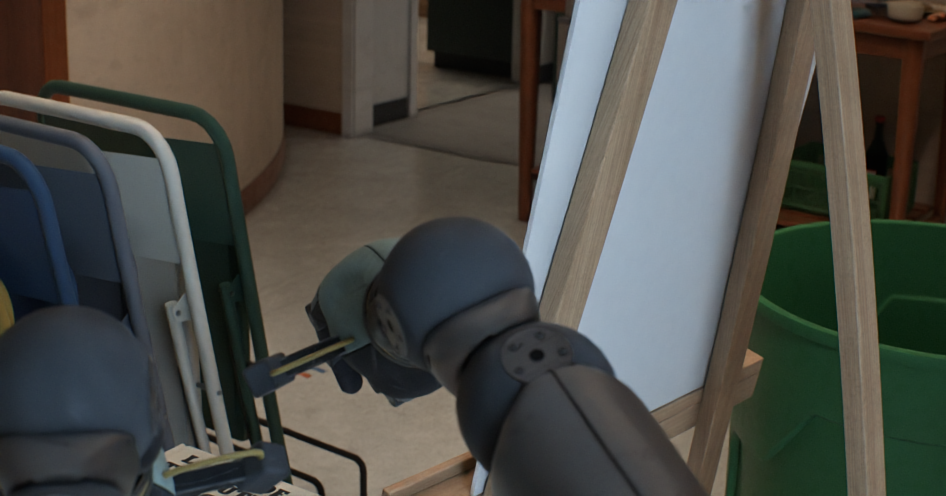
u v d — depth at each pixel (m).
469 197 5.140
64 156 1.860
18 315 1.792
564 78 1.075
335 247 4.517
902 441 1.686
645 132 1.196
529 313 0.611
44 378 0.508
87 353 0.517
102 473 0.501
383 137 6.050
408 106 6.450
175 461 1.124
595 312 1.269
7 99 1.929
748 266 1.412
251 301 1.941
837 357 1.695
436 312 0.622
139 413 0.529
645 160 1.216
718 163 1.317
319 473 2.970
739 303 1.436
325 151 5.781
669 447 0.552
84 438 0.505
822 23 1.112
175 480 0.652
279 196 5.095
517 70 7.312
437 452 3.088
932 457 1.676
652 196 1.252
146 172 1.788
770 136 1.340
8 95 1.930
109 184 1.678
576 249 1.154
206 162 1.870
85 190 1.708
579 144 1.130
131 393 0.525
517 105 6.783
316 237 4.617
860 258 1.147
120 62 3.908
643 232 1.269
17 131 1.753
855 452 1.175
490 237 0.638
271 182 5.184
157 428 0.569
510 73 7.484
